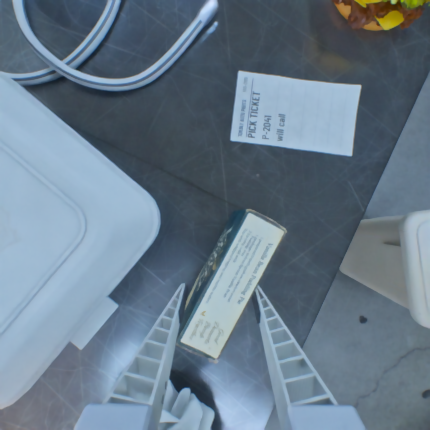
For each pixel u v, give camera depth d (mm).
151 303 239
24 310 155
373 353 1248
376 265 931
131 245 182
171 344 127
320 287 245
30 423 233
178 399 211
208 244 242
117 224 164
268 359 125
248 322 241
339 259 246
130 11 247
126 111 244
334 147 247
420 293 729
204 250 242
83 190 159
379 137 251
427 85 1297
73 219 158
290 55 250
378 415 1240
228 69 248
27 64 242
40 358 182
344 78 251
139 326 238
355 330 1248
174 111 245
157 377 102
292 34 251
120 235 168
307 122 247
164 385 111
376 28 246
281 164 247
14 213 157
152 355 124
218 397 238
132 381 103
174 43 247
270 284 243
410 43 255
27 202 157
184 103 246
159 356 122
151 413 86
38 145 161
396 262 803
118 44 245
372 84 252
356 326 1249
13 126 160
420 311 728
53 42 243
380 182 1274
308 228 246
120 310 238
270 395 240
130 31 246
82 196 158
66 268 157
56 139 177
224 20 249
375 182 249
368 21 236
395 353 1251
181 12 248
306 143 246
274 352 115
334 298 1250
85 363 236
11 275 156
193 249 242
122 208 171
